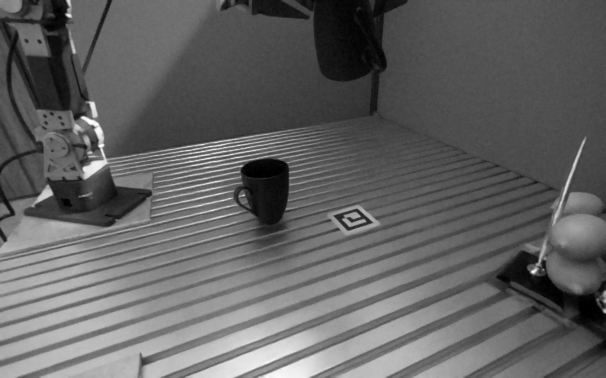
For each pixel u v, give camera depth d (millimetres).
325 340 360
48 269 486
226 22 882
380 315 387
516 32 656
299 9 380
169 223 587
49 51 482
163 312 410
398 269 464
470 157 811
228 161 844
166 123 934
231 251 507
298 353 350
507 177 702
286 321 385
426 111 944
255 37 928
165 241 543
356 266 473
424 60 910
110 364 335
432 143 914
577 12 554
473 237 517
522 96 672
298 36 974
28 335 385
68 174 571
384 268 460
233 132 1025
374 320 382
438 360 346
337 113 1145
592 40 542
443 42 834
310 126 1099
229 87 960
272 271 463
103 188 623
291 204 632
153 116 912
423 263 483
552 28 594
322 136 999
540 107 643
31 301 433
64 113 517
